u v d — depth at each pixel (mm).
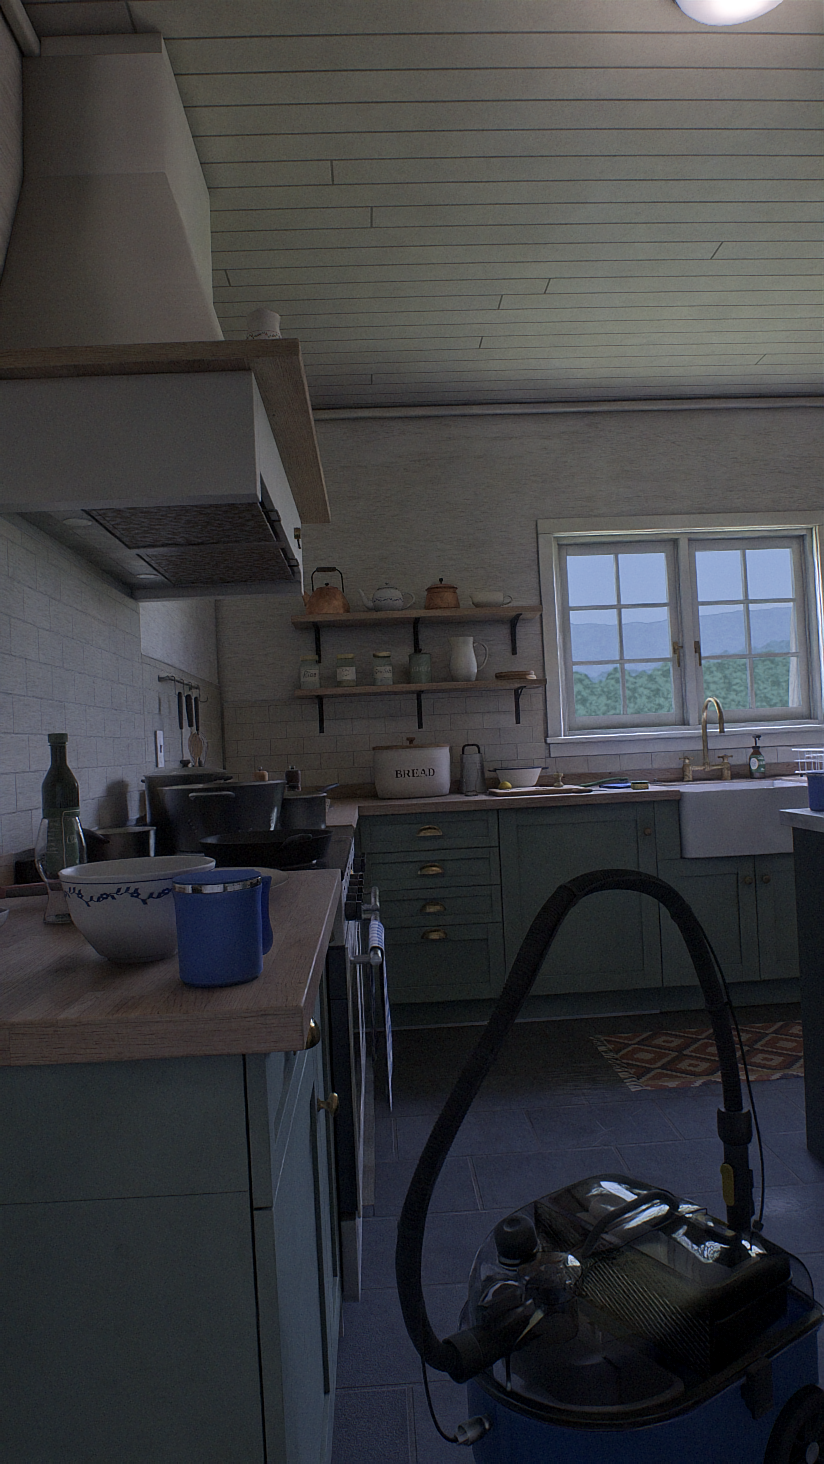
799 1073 2963
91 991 873
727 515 4302
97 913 953
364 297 3184
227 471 1662
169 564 2406
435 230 2782
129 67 1936
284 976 900
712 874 3681
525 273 3068
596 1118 2711
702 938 1494
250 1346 804
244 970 876
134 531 2038
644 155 2453
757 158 2482
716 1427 1194
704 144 2414
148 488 1655
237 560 2400
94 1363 797
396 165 2454
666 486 4309
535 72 2122
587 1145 2532
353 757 4203
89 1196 801
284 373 1695
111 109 1932
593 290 3206
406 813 3649
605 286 3181
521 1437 1186
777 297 3308
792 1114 2657
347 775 4200
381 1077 3144
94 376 1657
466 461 4271
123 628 2566
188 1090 807
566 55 2071
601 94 2206
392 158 2423
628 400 4280
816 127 2355
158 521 1963
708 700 4089
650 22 1978
